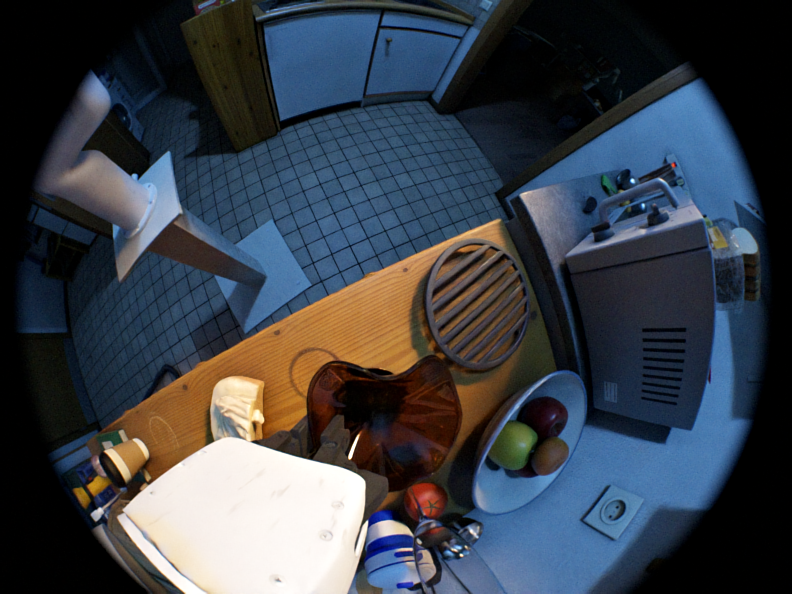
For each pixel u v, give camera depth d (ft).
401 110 4.163
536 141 5.387
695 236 0.205
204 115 2.930
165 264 2.748
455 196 4.241
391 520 0.692
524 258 1.122
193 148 2.904
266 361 0.735
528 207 0.930
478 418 0.923
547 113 6.157
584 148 2.085
